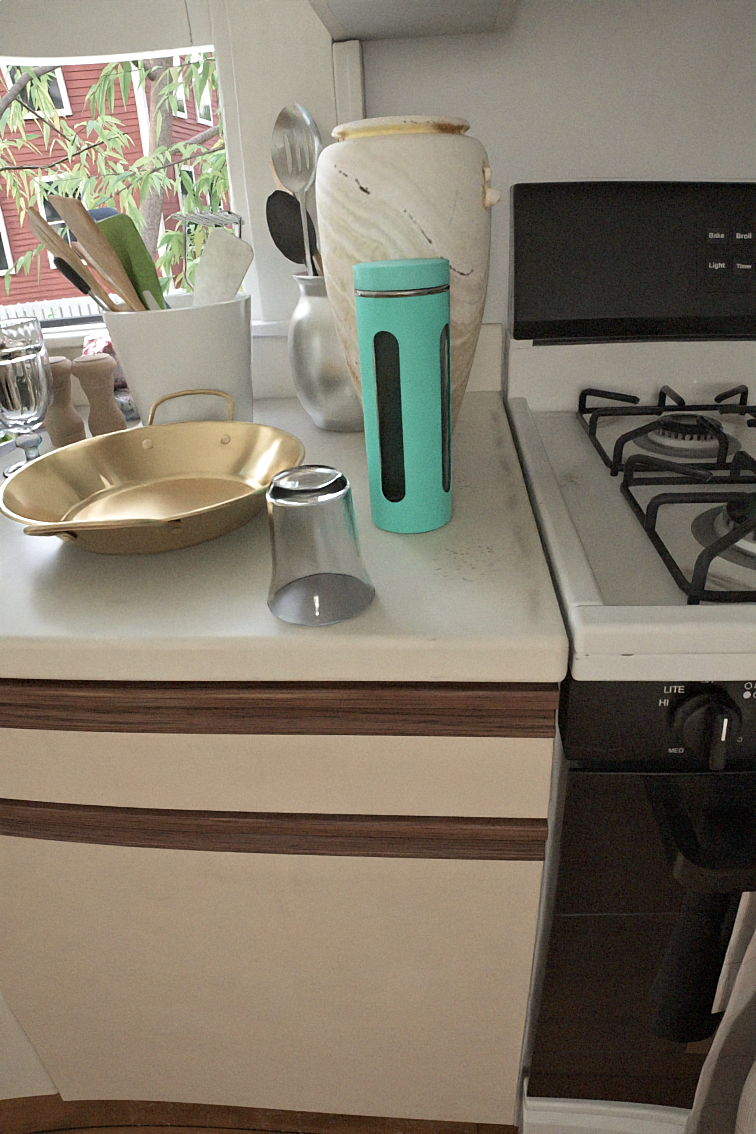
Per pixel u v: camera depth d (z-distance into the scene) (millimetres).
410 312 486
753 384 894
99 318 1150
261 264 934
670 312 827
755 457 731
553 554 520
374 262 516
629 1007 627
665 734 467
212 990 699
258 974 673
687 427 753
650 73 802
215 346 762
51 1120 953
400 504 559
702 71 797
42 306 7814
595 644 428
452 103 837
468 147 525
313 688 480
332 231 558
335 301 595
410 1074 766
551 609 456
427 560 529
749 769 469
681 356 887
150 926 646
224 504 522
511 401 910
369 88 834
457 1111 811
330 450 787
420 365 506
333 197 542
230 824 552
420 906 595
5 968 721
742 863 429
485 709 495
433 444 540
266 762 522
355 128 521
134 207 3505
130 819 559
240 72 817
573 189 809
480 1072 752
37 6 854
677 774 472
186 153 2363
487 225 570
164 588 510
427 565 521
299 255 840
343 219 543
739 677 433
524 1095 759
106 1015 754
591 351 893
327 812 544
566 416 903
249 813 555
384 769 516
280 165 798
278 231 836
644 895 539
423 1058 742
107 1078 838
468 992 662
